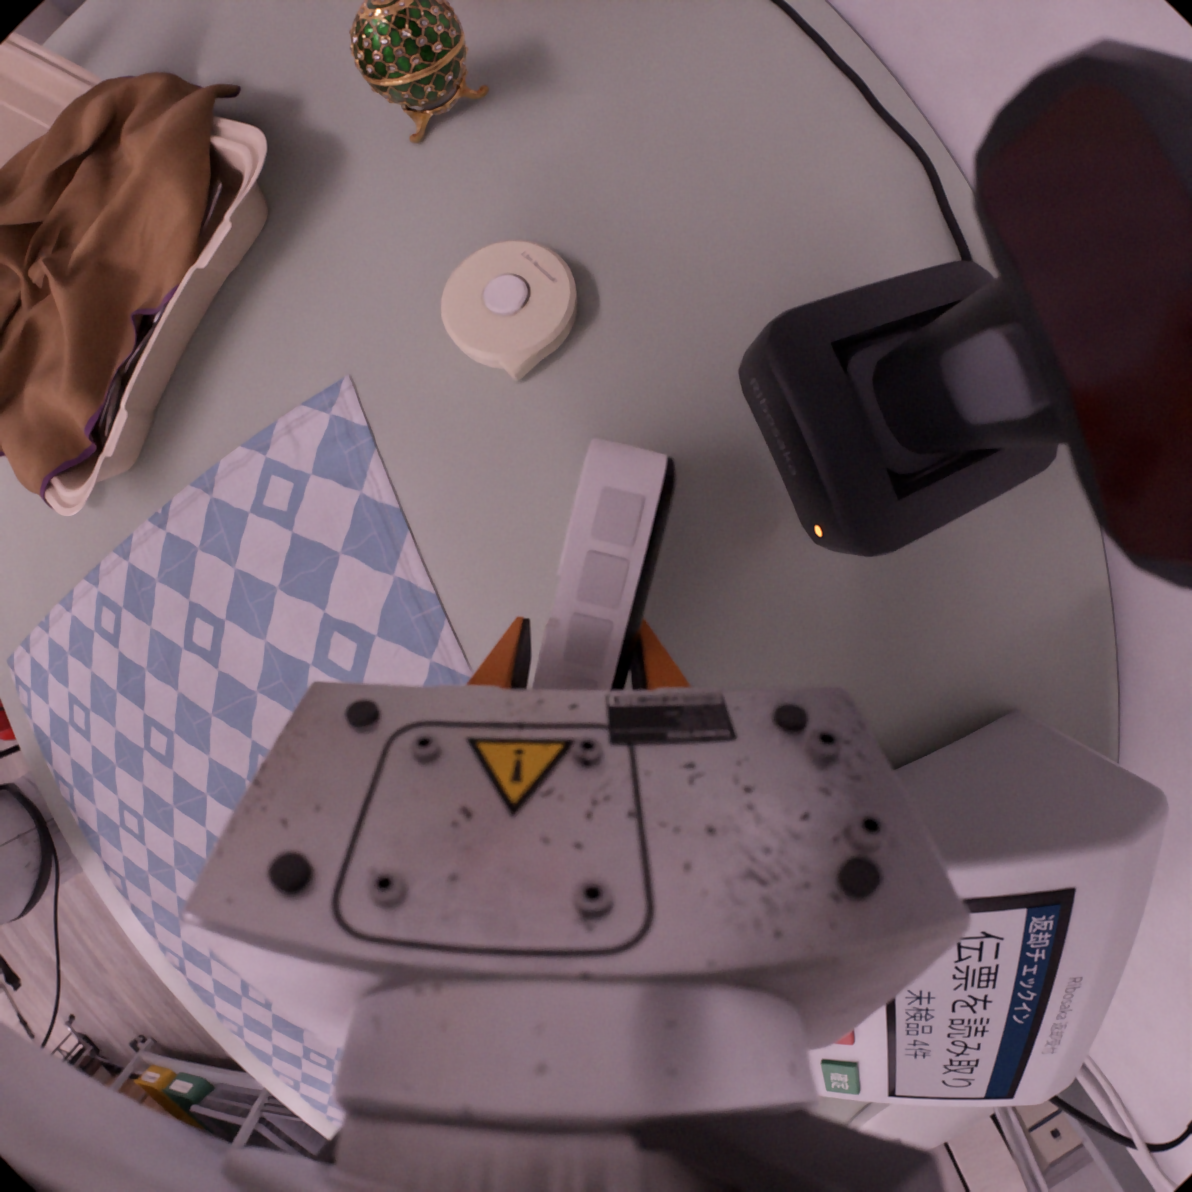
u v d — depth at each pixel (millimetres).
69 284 131
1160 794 103
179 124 116
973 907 132
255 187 151
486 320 171
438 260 180
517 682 129
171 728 214
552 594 200
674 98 165
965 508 152
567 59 162
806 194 172
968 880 133
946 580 196
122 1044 1498
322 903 52
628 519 129
